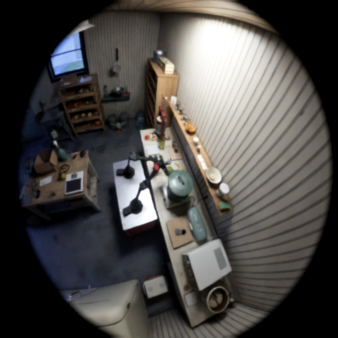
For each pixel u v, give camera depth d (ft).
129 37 6.660
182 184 4.604
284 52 1.403
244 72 2.413
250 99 2.474
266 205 2.499
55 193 4.456
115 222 6.992
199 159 4.419
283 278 1.930
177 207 5.264
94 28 5.222
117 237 6.579
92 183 7.181
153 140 7.001
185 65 4.883
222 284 3.885
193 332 2.820
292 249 1.814
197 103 4.640
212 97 3.746
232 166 3.467
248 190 2.997
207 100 4.021
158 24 6.546
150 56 8.280
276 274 2.133
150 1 2.445
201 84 4.138
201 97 4.308
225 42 2.620
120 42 6.699
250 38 1.934
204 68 3.764
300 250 1.631
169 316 4.389
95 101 8.768
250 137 2.708
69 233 5.885
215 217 4.661
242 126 2.886
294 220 1.821
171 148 6.855
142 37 6.965
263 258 2.570
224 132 3.556
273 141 2.152
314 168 1.410
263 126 2.317
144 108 11.859
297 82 1.392
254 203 2.840
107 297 2.564
